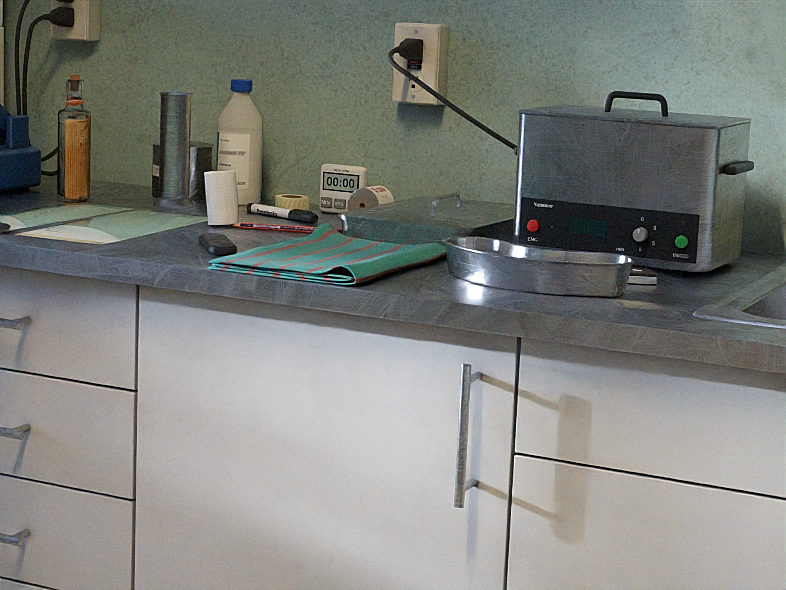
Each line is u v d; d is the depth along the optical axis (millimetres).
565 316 1917
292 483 2149
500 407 2010
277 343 2130
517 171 2285
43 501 2326
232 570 2207
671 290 2108
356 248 2265
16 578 2365
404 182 2672
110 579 2295
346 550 2129
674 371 1911
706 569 1928
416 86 2595
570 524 1993
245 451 2173
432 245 2257
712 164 2169
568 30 2521
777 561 1891
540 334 1932
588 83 2519
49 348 2285
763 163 2424
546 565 2013
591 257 2095
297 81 2729
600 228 2238
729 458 1898
